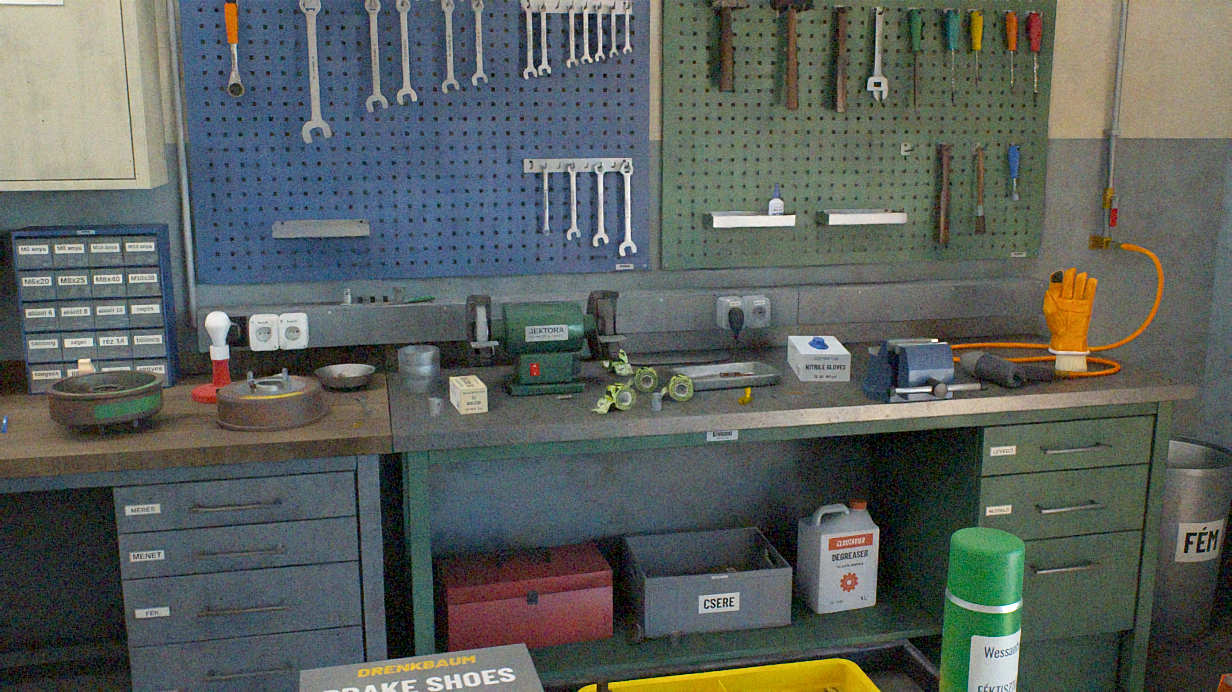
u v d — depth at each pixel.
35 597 2.884
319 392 2.420
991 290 3.214
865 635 2.855
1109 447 2.720
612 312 2.654
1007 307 3.237
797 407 2.522
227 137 2.754
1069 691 2.954
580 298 2.950
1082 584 2.833
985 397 2.612
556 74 2.908
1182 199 3.441
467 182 2.910
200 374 2.852
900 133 3.161
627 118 2.974
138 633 2.307
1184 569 3.222
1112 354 3.492
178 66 2.701
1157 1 3.289
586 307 2.947
